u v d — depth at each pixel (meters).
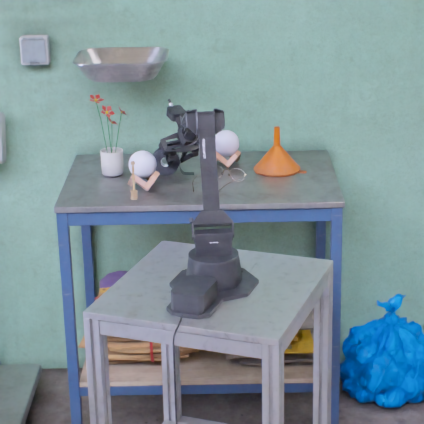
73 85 3.362
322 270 2.728
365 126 3.404
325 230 3.479
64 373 3.658
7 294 3.602
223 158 3.251
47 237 3.533
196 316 2.472
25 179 3.465
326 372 2.858
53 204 3.494
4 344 3.664
